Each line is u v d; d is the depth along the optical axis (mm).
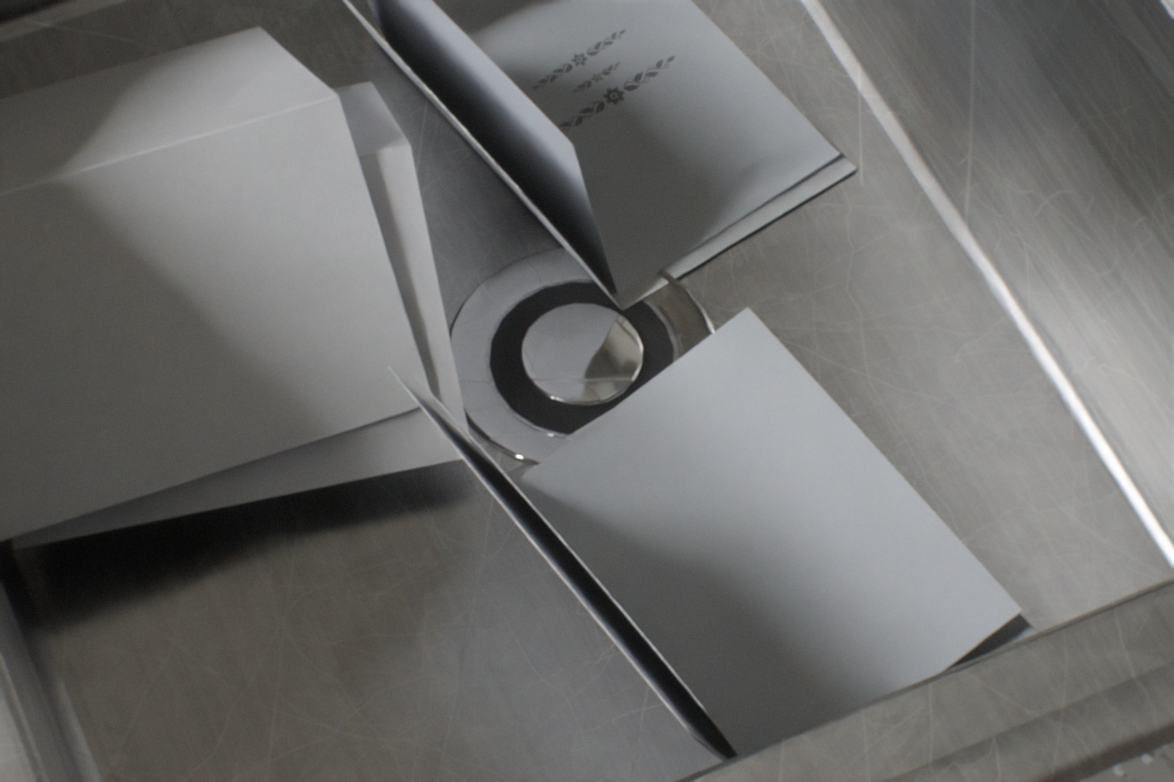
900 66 1029
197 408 928
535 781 899
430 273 954
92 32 1070
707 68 1049
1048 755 709
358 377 941
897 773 709
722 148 1031
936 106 1012
